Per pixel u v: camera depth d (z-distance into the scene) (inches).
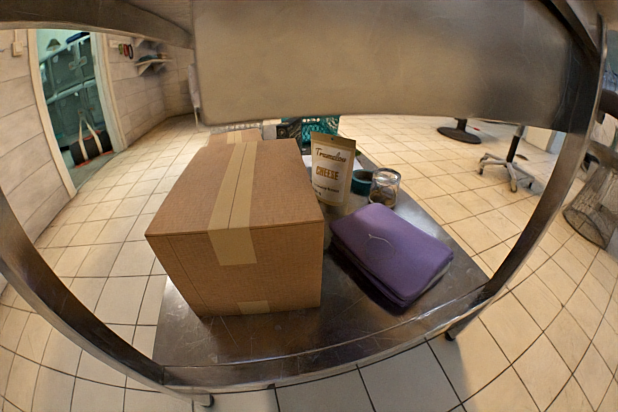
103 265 25.87
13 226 2.93
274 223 9.75
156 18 13.47
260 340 11.99
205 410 12.98
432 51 4.00
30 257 3.45
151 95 98.53
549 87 5.30
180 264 10.11
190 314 13.08
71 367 11.59
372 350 11.35
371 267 15.16
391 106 4.54
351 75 4.01
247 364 10.60
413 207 23.91
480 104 5.03
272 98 3.92
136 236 32.28
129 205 40.21
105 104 60.97
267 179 13.17
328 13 3.27
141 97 87.39
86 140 64.52
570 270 21.67
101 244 29.64
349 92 4.19
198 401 11.60
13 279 2.67
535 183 48.57
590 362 8.27
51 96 74.10
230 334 12.18
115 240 30.91
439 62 4.17
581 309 15.19
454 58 4.17
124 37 63.65
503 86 4.86
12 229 2.87
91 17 5.81
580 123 6.20
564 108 6.20
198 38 3.01
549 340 14.15
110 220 35.51
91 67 78.29
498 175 52.16
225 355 10.91
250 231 9.68
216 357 10.72
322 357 11.15
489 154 55.50
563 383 8.68
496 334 17.56
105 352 5.61
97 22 6.42
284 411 13.82
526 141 90.82
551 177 8.74
